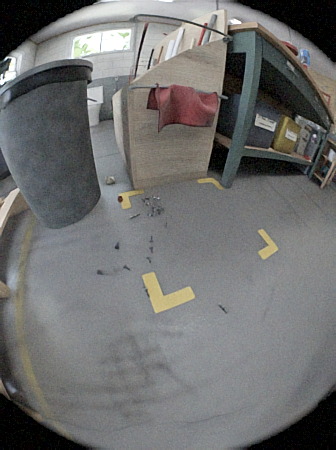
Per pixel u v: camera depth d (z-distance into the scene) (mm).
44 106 182
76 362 201
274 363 197
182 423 103
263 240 486
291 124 537
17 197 430
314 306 286
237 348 253
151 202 574
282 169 1081
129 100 351
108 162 844
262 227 531
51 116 219
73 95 234
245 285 371
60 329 251
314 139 1602
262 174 891
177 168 636
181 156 596
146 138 482
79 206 476
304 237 506
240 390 163
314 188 966
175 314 320
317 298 303
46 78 121
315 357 147
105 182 681
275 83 404
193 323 305
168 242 464
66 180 378
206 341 273
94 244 441
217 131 708
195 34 240
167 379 206
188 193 642
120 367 217
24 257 368
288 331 255
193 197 625
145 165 568
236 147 528
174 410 139
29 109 154
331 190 1150
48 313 270
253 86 306
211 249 453
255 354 232
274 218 575
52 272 356
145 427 88
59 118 243
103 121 2304
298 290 341
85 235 461
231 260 428
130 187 654
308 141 981
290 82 272
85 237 456
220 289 366
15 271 322
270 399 106
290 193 770
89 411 96
